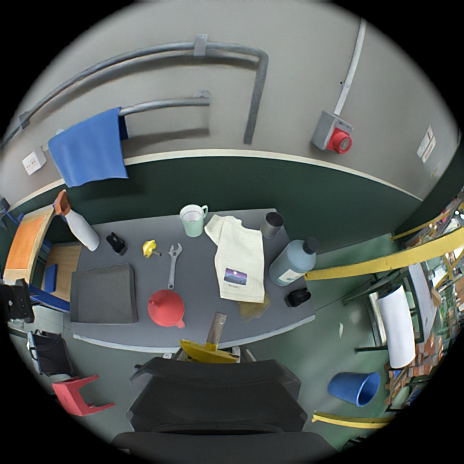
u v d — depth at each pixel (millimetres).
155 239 512
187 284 440
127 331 313
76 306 286
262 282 472
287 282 437
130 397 507
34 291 138
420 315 371
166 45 122
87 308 307
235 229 555
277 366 73
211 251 518
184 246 514
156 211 588
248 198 643
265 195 647
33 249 194
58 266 429
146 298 389
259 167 517
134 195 490
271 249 553
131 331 317
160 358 75
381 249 1872
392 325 461
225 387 54
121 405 402
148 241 468
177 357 99
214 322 142
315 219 914
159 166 427
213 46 150
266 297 447
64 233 500
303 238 1122
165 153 396
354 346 975
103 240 467
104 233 485
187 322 372
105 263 419
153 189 495
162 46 121
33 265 173
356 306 1271
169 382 51
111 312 330
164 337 332
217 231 533
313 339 1067
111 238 395
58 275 404
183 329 358
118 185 430
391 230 2107
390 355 376
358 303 1293
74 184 265
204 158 447
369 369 738
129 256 455
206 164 467
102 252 439
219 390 51
